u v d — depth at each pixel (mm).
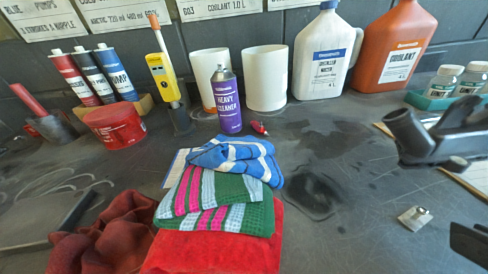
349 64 557
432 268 186
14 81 674
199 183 242
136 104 602
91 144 493
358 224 232
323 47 477
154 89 682
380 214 240
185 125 463
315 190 284
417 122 147
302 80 540
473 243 152
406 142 155
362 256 202
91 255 214
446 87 422
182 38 612
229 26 593
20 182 384
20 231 256
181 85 593
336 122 450
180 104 463
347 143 374
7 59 625
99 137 429
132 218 241
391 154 333
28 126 551
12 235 252
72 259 205
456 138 145
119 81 569
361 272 190
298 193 281
